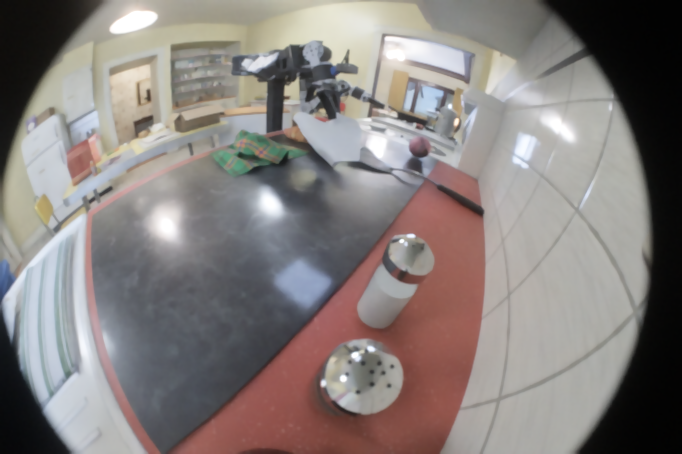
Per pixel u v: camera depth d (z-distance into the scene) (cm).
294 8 167.5
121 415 5.9
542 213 12.2
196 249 19.9
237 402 10.5
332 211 27.6
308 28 195.0
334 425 10.2
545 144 12.6
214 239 21.3
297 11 177.6
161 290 15.4
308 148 47.0
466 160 55.0
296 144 48.8
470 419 8.3
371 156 45.4
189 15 115.2
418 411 10.9
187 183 30.2
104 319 11.1
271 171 35.2
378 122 98.4
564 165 8.6
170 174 32.8
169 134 110.6
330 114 45.3
